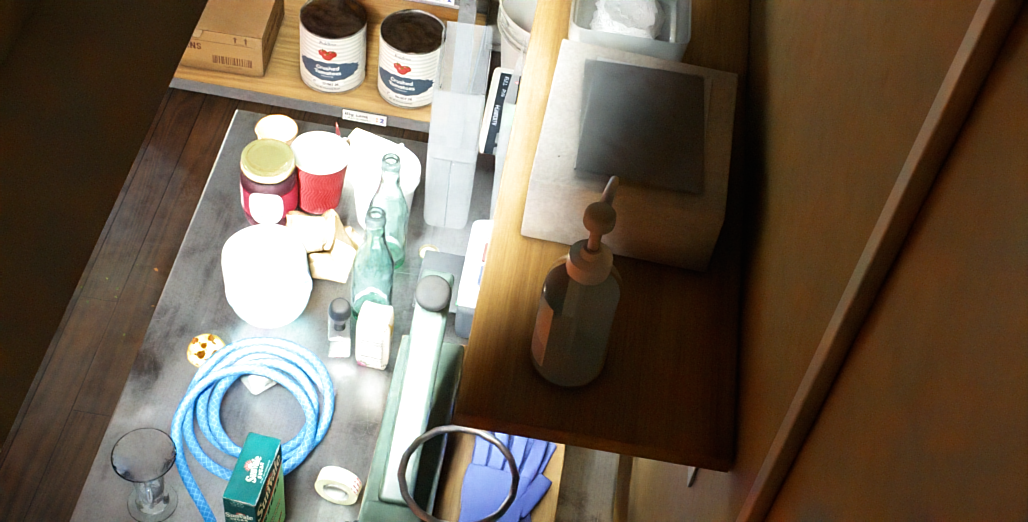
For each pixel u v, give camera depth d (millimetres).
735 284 1200
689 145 1195
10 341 430
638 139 1192
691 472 1267
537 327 1079
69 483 2614
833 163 917
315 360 1788
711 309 1178
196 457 1700
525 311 1151
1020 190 554
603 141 1185
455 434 1669
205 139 3247
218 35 3148
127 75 510
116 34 515
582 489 1750
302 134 2102
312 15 3140
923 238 678
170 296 1870
